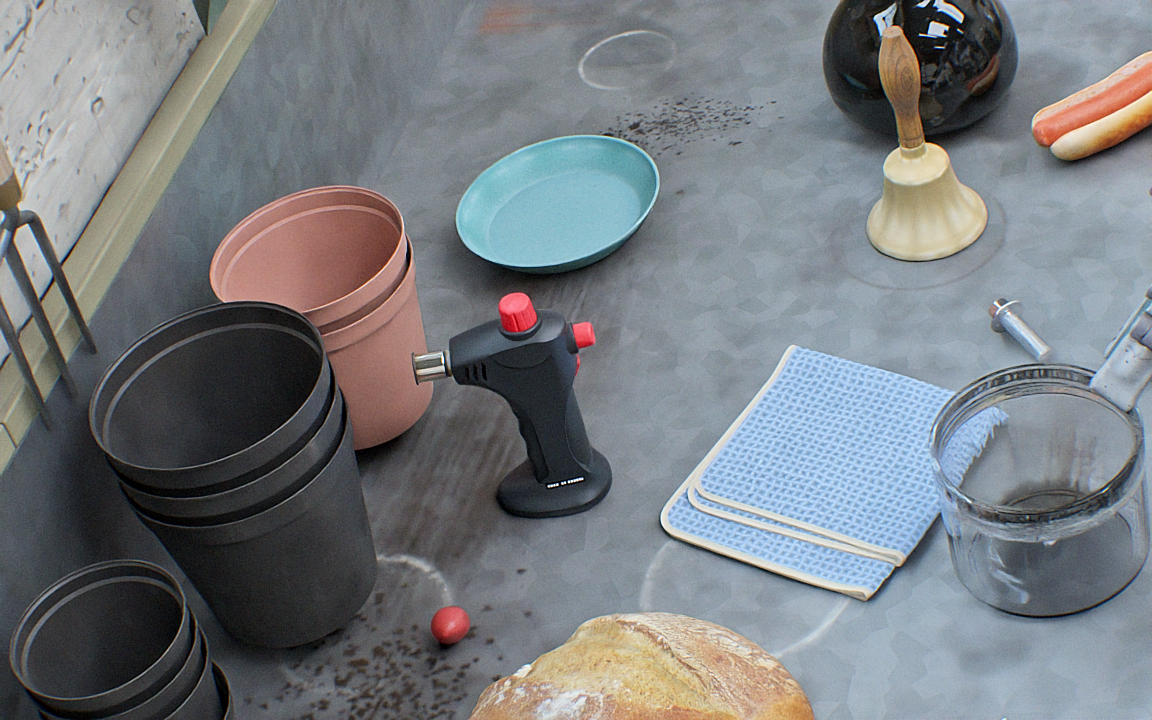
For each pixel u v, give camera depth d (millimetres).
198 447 1468
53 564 1401
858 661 1370
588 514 1510
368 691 1440
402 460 1587
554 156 1772
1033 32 1780
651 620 1308
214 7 1562
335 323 1487
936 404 1496
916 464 1462
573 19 1934
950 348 1546
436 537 1526
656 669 1275
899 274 1611
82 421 1431
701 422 1549
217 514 1351
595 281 1679
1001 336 1543
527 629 1449
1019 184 1652
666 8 1915
